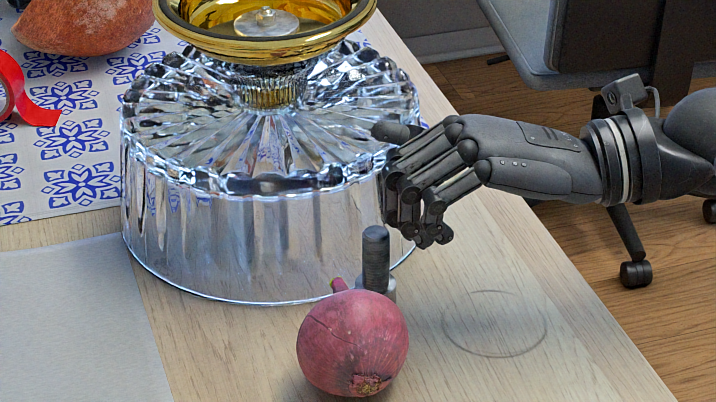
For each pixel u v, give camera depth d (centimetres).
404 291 87.6
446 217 95.5
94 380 79.7
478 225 94.6
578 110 290.5
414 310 85.8
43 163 102.4
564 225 250.1
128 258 91.1
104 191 98.7
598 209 255.0
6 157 103.2
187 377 80.0
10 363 80.7
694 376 211.3
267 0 90.7
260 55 81.1
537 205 256.4
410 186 77.2
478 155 76.6
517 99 295.2
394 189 79.4
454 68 309.1
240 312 85.7
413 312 85.6
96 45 113.5
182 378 79.9
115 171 101.3
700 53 206.4
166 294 87.5
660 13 199.7
